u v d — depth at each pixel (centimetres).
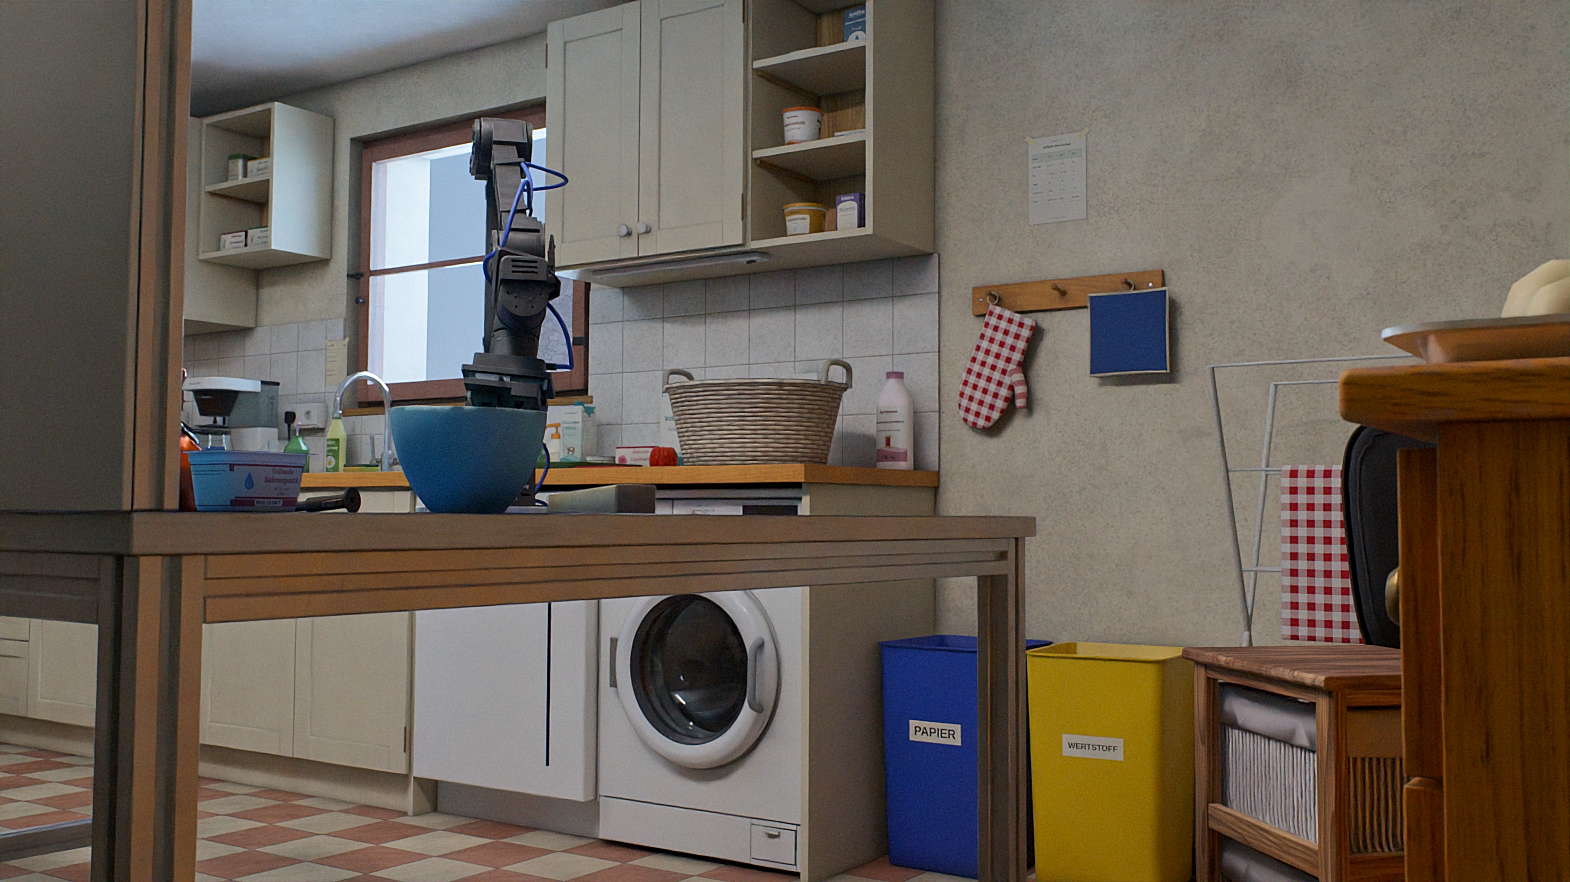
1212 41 326.7
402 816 376.0
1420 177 300.7
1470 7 296.9
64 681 466.9
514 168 199.2
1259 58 320.6
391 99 481.2
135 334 84.1
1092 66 342.6
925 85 361.8
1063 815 303.3
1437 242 298.2
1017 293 348.8
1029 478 346.4
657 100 373.7
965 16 362.2
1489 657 65.4
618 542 116.4
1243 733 168.3
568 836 353.6
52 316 89.0
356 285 492.9
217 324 506.3
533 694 353.0
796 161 361.9
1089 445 338.4
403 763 375.8
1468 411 64.6
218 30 443.0
